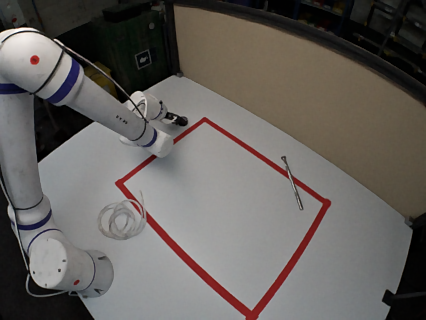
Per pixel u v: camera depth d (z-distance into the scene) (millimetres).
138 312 580
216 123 1148
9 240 1368
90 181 908
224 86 1232
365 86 634
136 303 600
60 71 307
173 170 956
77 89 361
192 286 652
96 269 579
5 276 1143
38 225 478
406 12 1516
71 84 342
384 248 692
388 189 788
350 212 814
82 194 863
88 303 576
